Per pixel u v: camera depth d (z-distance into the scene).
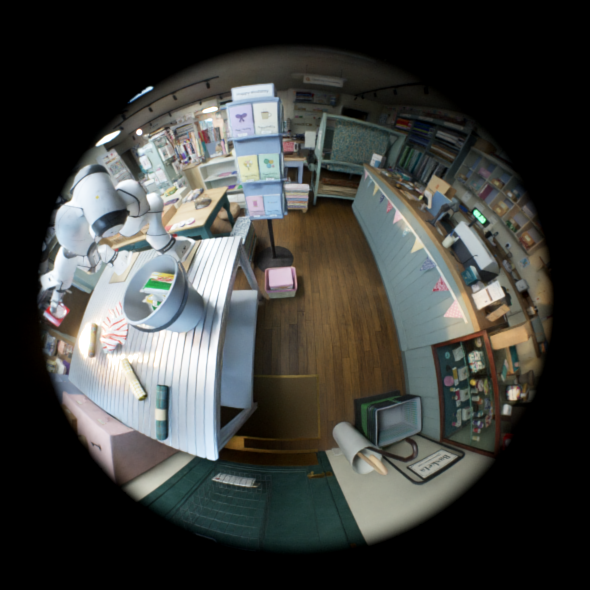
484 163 0.674
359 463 0.589
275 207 0.969
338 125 1.168
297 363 1.240
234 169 1.763
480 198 0.953
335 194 2.145
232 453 0.788
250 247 1.557
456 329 0.654
